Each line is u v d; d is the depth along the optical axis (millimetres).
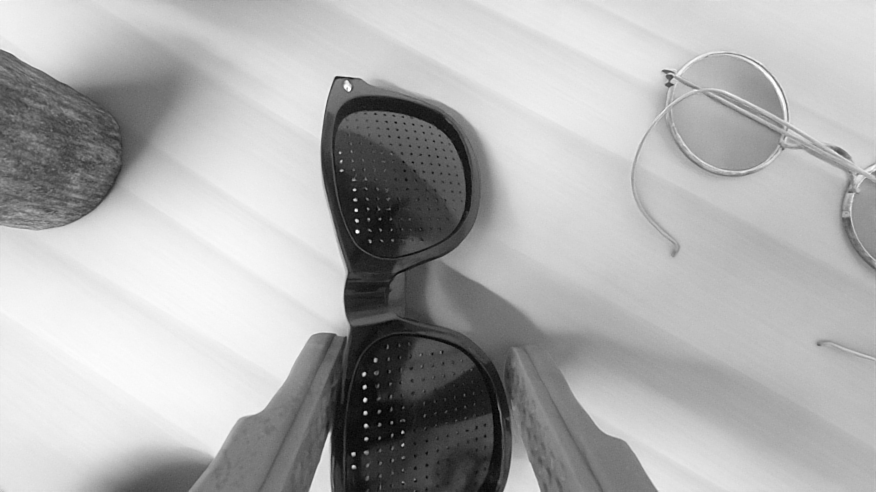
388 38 125
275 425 63
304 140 121
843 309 111
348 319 84
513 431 109
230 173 120
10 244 118
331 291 115
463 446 88
